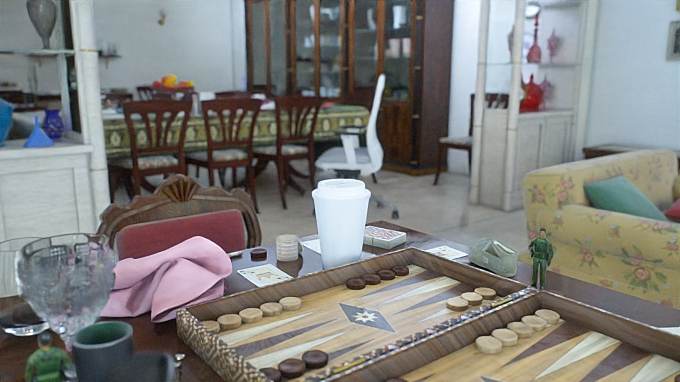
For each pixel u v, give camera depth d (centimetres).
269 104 463.8
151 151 375.0
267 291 74.4
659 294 193.4
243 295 72.3
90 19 223.9
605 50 464.3
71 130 257.0
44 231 228.7
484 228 388.1
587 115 483.8
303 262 95.1
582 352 62.6
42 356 48.0
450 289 81.0
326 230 88.4
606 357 61.4
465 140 516.3
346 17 644.6
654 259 191.5
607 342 64.9
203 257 76.9
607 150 424.8
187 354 63.6
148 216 130.1
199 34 934.8
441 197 487.3
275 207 448.9
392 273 85.5
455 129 602.7
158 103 363.5
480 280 80.9
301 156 455.6
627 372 58.3
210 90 964.1
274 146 459.3
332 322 70.0
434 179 572.6
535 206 227.5
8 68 771.3
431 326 62.8
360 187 87.8
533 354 62.1
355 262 84.4
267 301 74.7
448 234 373.1
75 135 244.0
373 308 74.3
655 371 58.5
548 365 59.7
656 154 275.5
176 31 909.5
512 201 439.0
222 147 426.4
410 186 535.9
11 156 214.4
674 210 247.8
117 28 851.8
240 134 434.3
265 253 98.3
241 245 142.7
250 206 145.8
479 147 448.8
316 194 88.1
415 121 577.4
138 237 127.3
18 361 62.0
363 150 422.0
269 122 449.0
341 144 507.9
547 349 63.2
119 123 375.3
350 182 91.0
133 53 872.8
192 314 68.0
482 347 62.4
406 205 456.8
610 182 232.0
